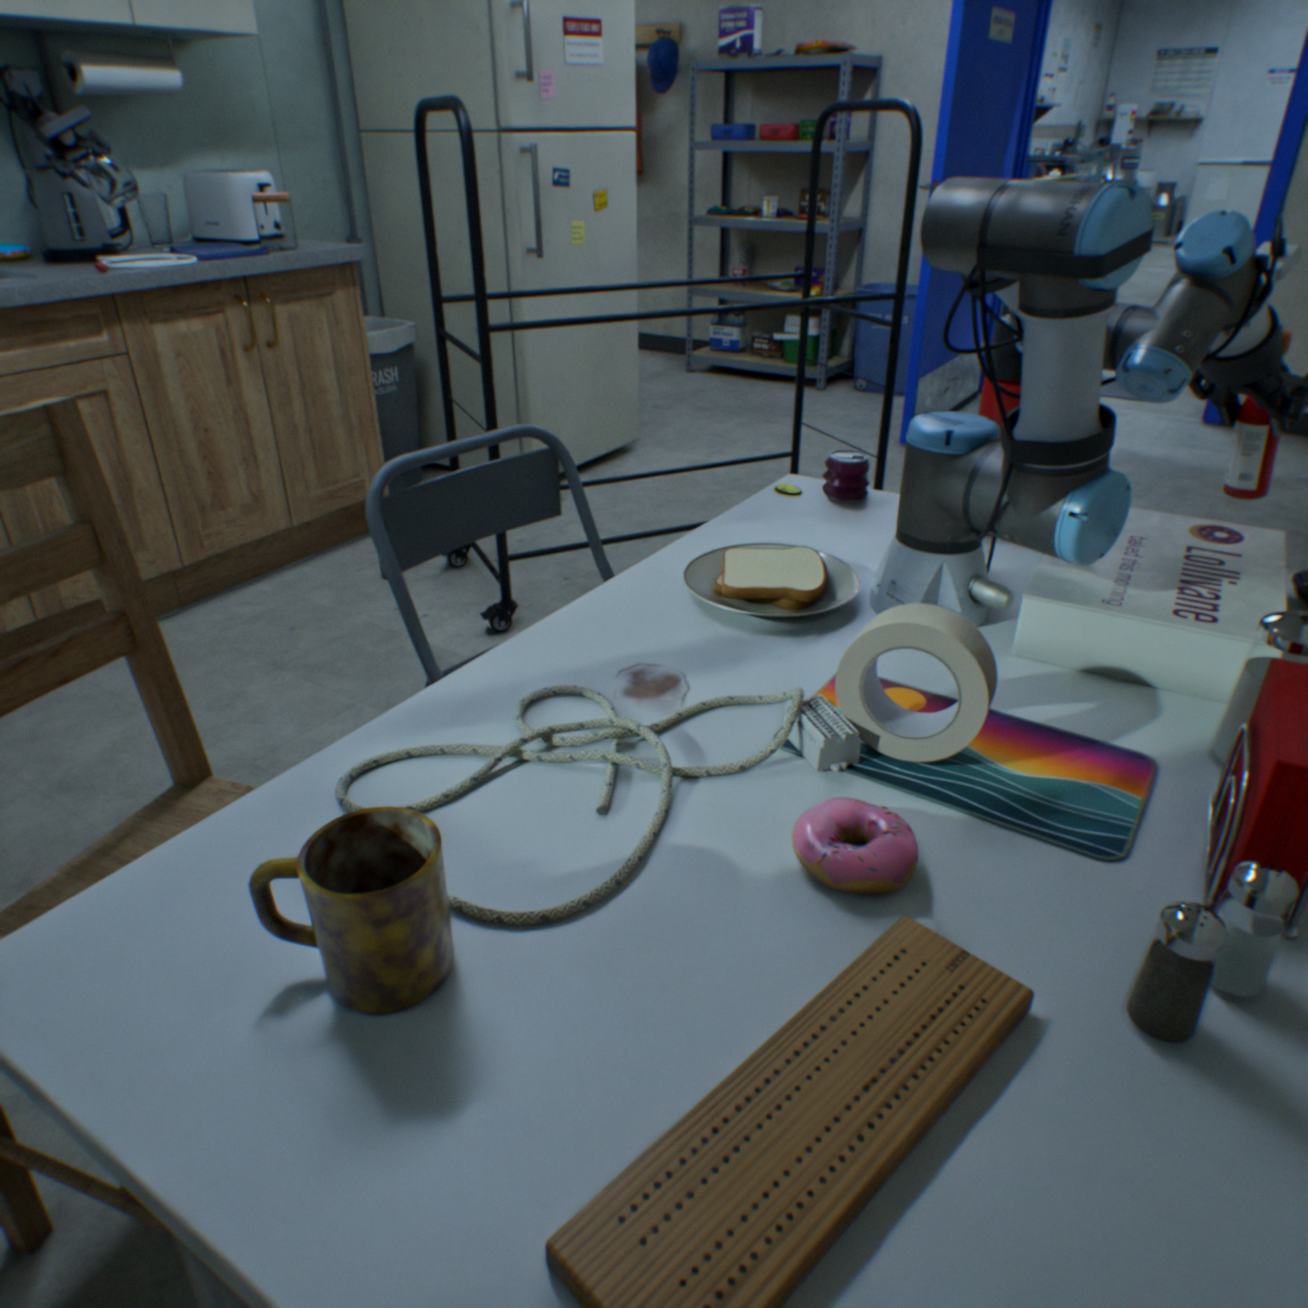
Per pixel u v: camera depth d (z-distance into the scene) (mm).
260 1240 459
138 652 1163
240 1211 471
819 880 664
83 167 2424
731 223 4916
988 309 893
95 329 2294
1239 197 11195
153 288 2379
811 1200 456
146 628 1163
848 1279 442
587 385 3693
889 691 898
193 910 653
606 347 3730
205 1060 548
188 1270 748
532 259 3260
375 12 3134
